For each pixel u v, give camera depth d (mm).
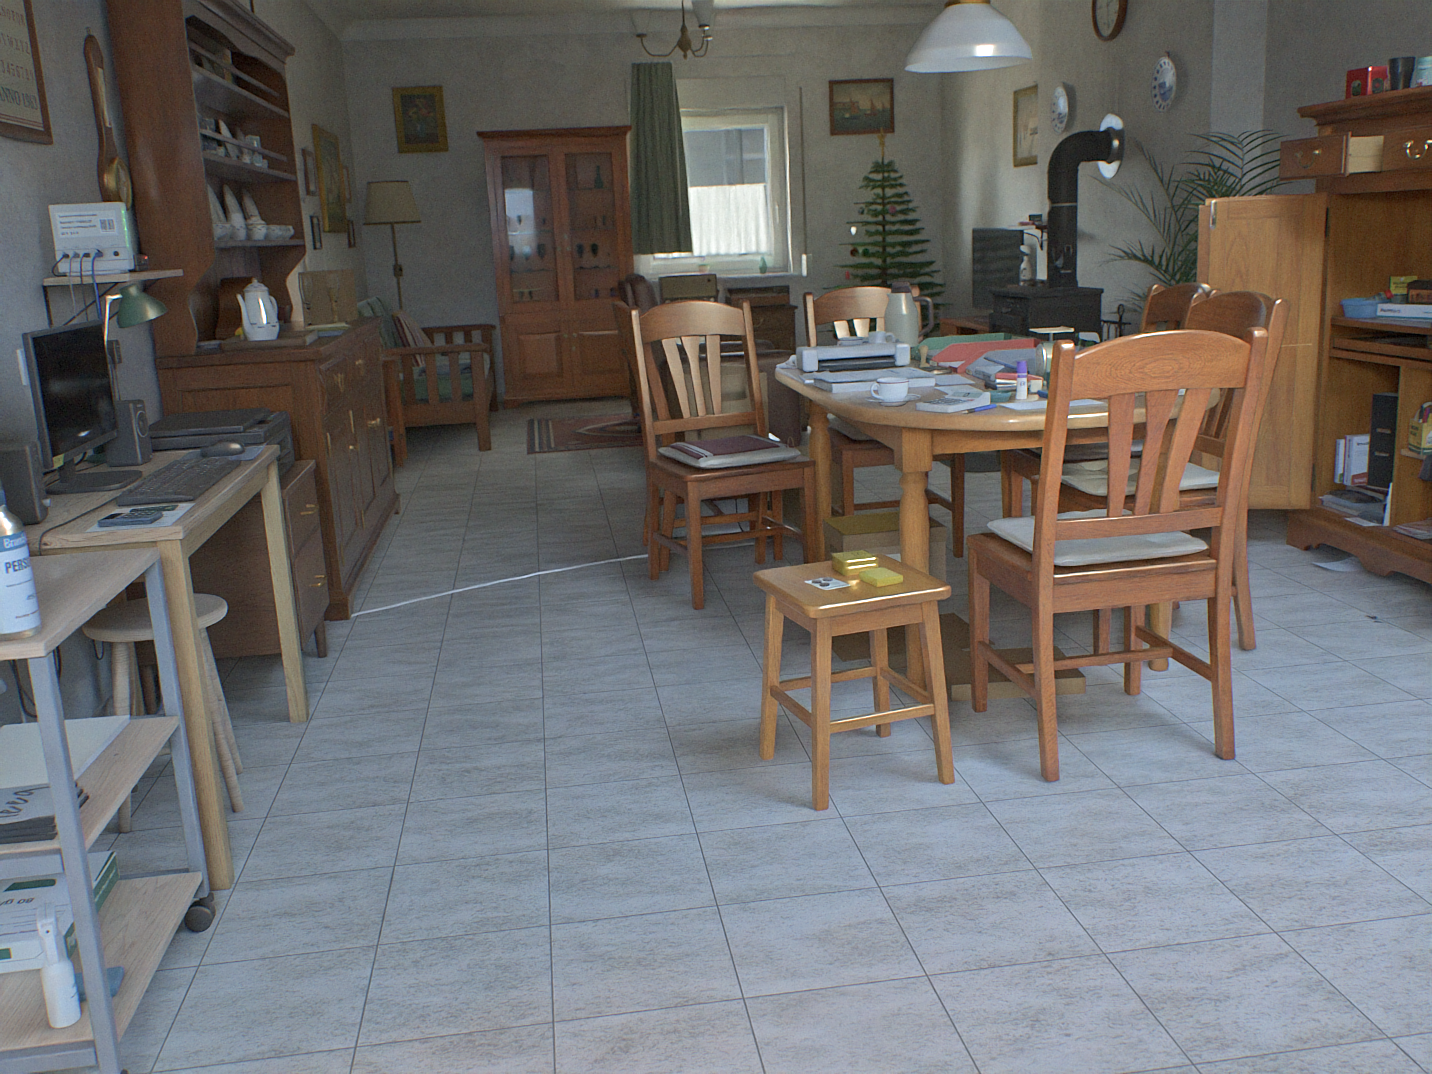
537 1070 1967
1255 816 2665
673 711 3406
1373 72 4228
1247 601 3607
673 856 2617
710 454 4244
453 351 7600
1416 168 3793
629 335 4678
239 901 2525
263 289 4341
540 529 5606
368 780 3064
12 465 2438
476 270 9846
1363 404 4628
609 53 9644
